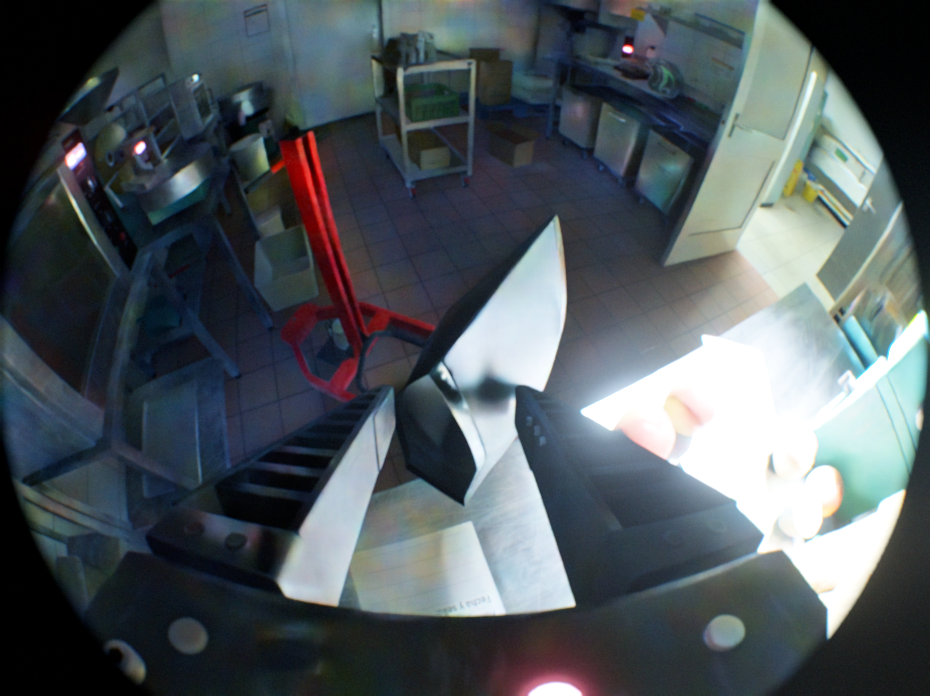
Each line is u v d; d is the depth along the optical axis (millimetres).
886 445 210
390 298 1718
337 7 2109
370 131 2945
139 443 1043
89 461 459
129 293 722
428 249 1920
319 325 1625
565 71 2912
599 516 61
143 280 763
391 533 363
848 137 2175
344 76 2813
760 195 1624
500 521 373
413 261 1865
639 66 1819
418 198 2214
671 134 1879
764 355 503
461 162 2208
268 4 1707
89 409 430
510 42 2950
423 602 318
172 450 1046
